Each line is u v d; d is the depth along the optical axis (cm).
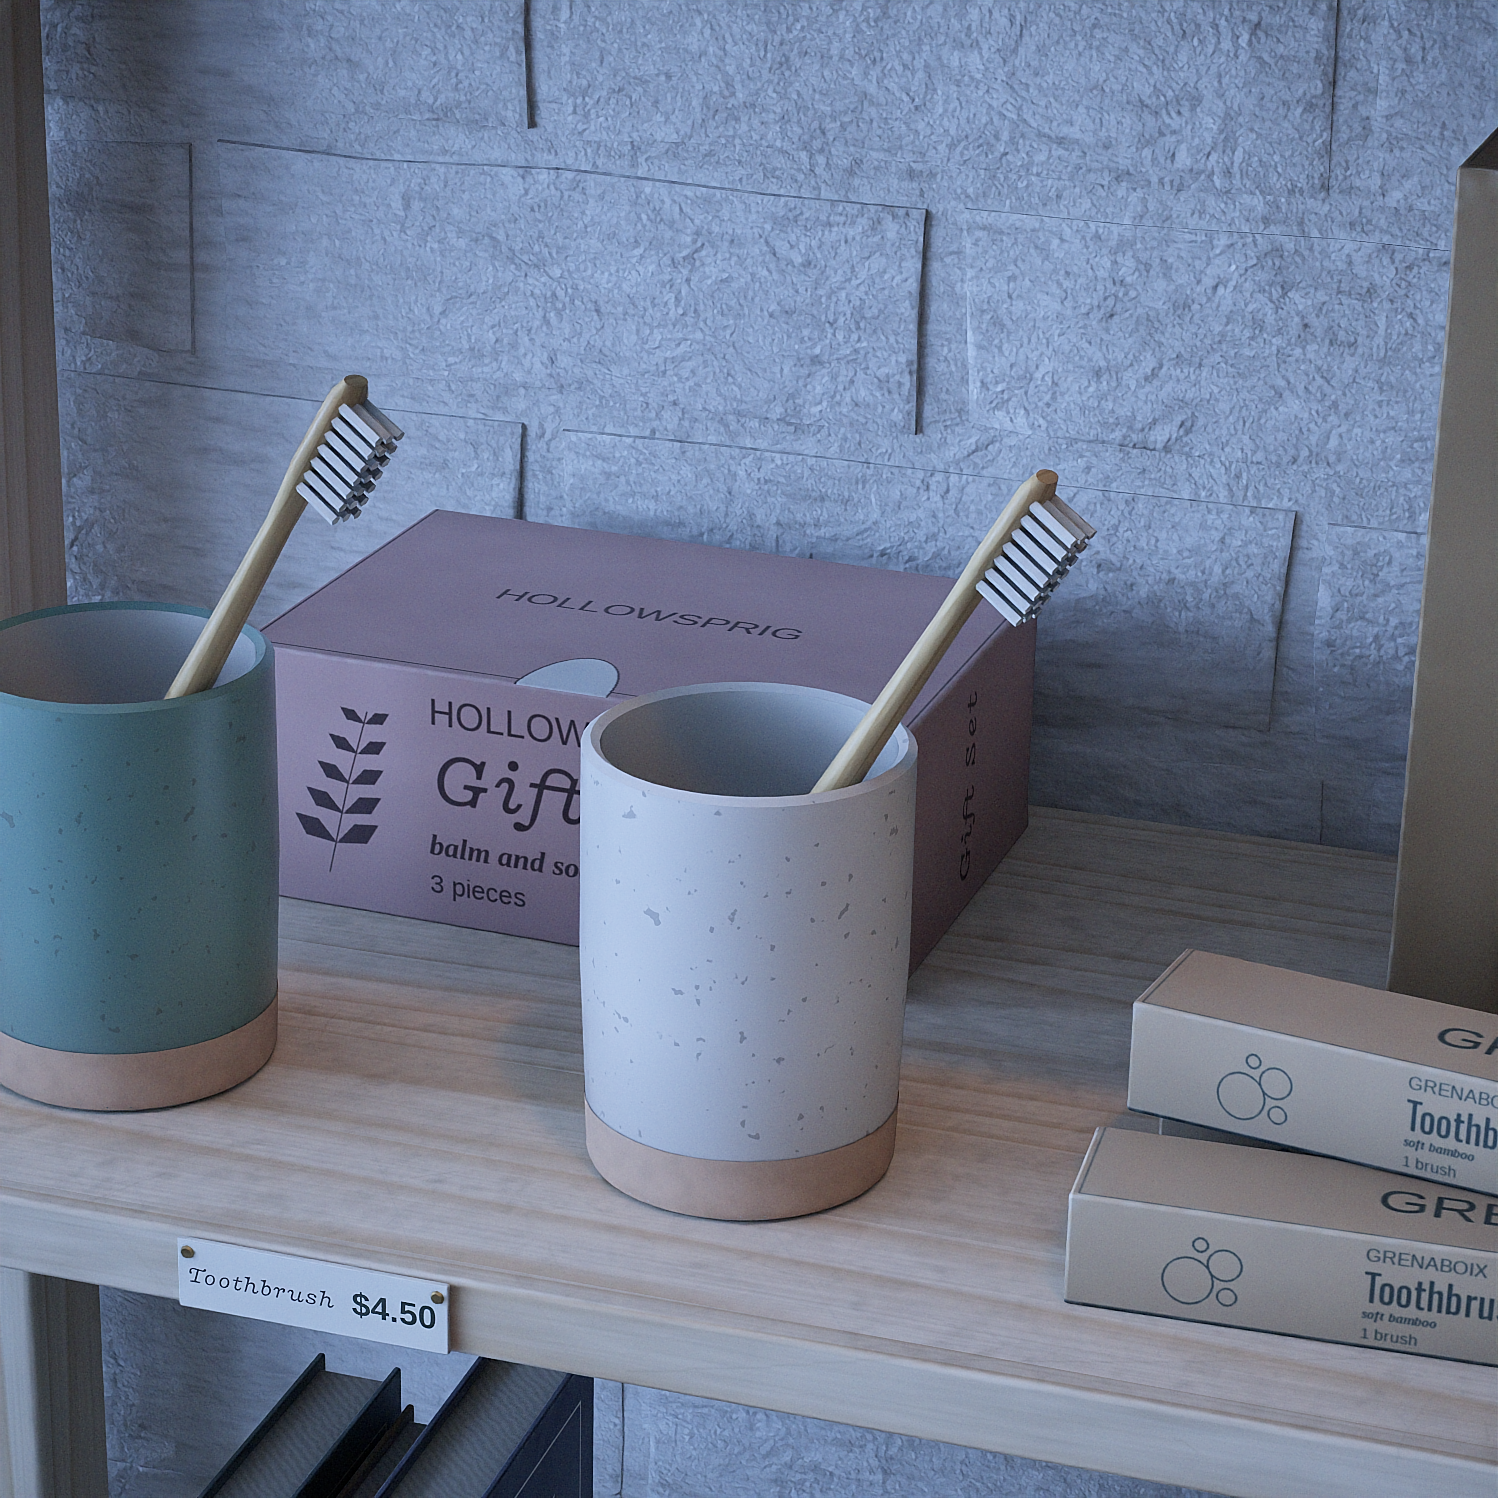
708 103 102.6
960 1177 84.8
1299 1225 77.7
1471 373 83.9
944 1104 88.2
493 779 95.0
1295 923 98.1
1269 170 98.5
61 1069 86.4
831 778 80.0
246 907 86.6
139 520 112.4
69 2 107.2
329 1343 120.4
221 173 107.6
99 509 112.6
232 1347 121.7
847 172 102.2
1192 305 100.4
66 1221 82.8
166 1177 84.1
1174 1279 78.8
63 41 107.7
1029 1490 114.3
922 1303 79.6
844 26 100.7
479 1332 80.4
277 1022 89.9
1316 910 98.9
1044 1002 93.4
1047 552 76.0
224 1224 82.2
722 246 103.7
